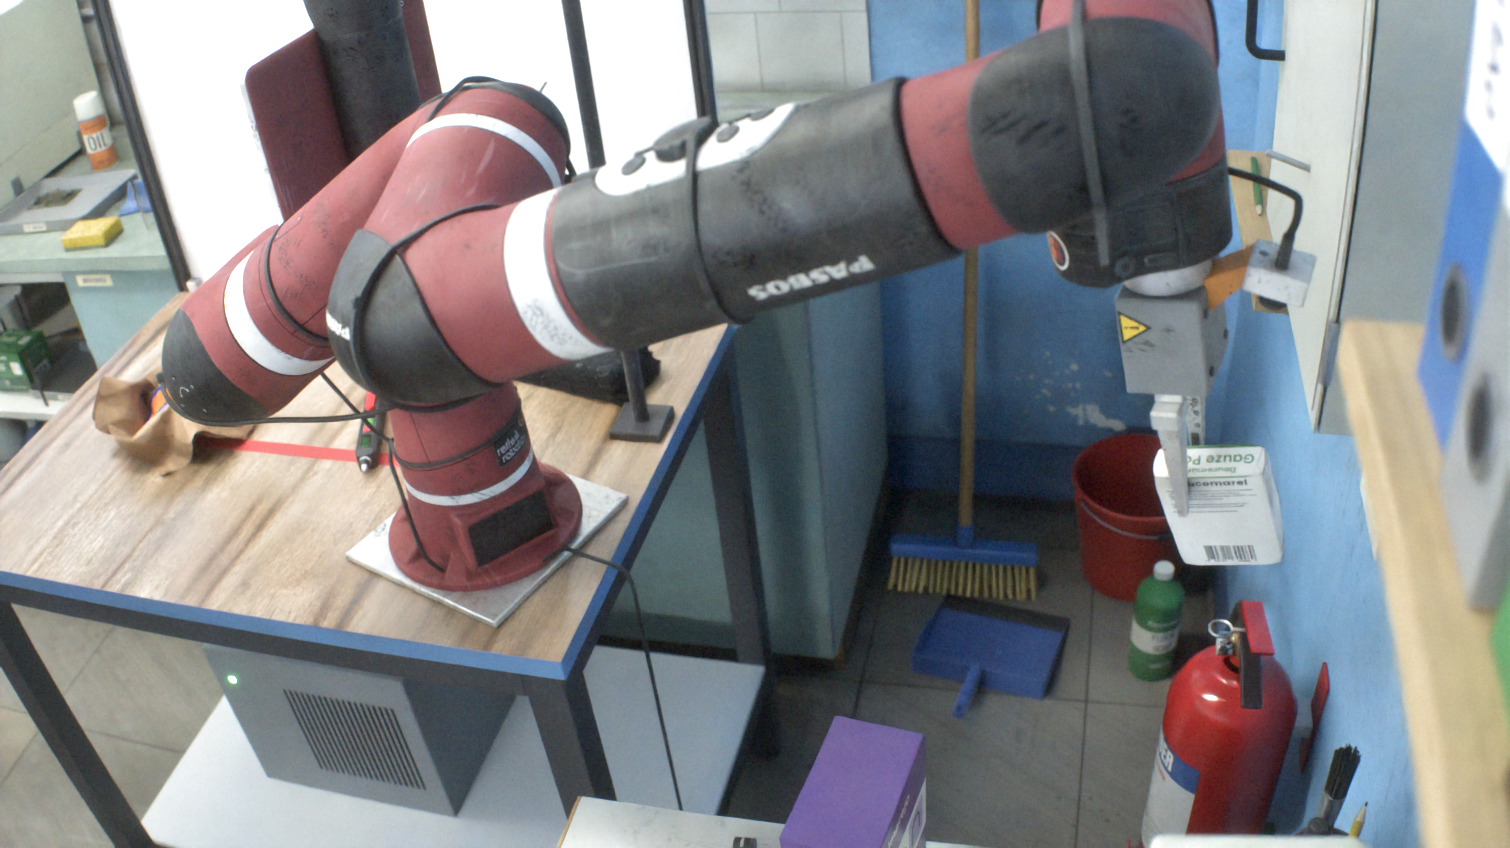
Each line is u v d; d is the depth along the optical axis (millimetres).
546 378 1570
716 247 581
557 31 1527
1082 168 524
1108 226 655
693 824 1090
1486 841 230
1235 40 2000
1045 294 2382
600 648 2106
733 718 1958
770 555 2110
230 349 962
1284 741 1292
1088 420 2528
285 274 900
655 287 602
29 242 2144
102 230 2051
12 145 2269
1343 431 880
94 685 2461
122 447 1500
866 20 2134
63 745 1641
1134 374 731
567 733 1286
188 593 1330
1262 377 1939
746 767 2178
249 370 972
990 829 2022
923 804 980
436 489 1252
